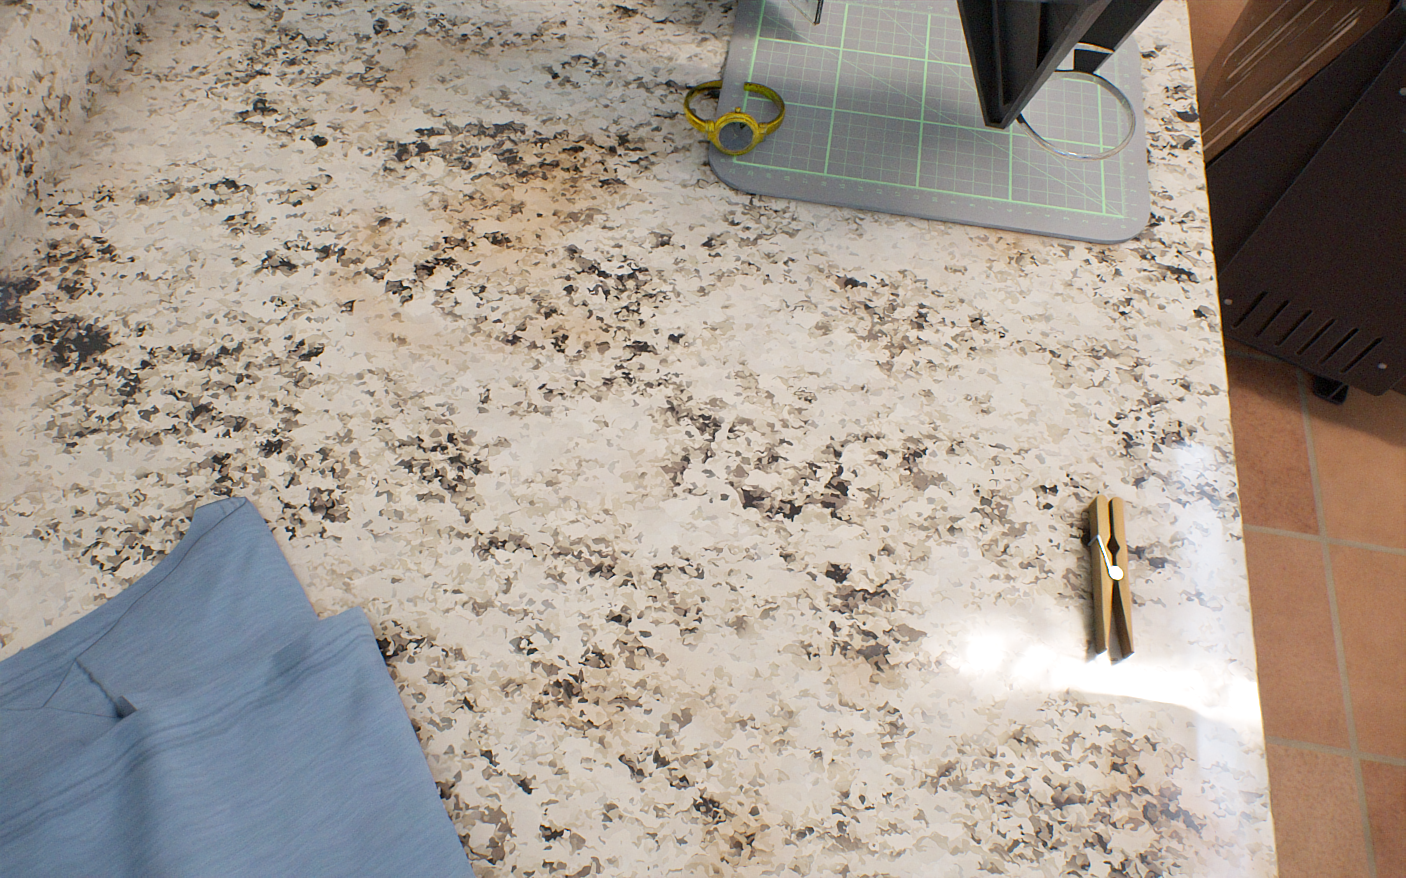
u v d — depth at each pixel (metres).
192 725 0.410
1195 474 0.486
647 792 0.413
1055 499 0.479
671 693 0.432
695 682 0.435
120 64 0.603
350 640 0.426
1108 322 0.527
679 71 0.608
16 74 0.523
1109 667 0.441
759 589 0.455
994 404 0.503
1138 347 0.520
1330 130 1.208
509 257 0.540
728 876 0.399
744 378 0.507
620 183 0.566
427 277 0.533
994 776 0.419
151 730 0.400
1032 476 0.484
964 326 0.525
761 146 0.576
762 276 0.537
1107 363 0.515
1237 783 0.419
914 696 0.434
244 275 0.532
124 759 0.399
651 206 0.559
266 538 0.457
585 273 0.536
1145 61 0.619
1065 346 0.520
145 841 0.382
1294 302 1.398
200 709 0.415
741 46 0.614
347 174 0.565
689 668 0.438
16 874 0.384
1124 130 0.587
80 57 0.568
